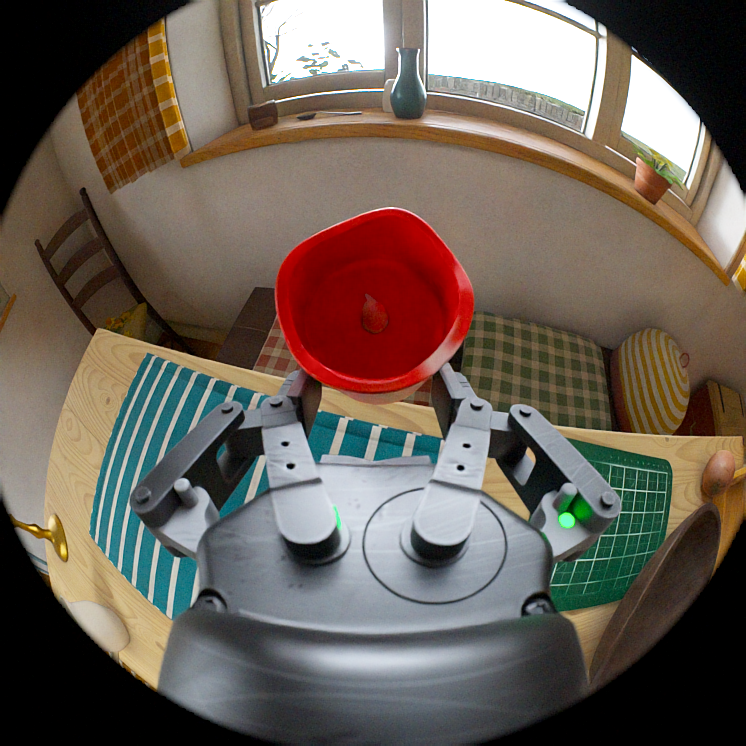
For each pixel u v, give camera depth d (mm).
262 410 92
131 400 247
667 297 411
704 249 236
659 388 379
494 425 93
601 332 614
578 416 493
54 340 539
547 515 56
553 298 581
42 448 423
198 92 302
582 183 323
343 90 423
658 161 197
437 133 327
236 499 199
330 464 72
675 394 338
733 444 138
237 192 506
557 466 65
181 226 609
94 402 245
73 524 141
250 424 92
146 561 150
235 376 264
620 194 282
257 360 598
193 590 145
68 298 539
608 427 472
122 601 106
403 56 245
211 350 1204
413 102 317
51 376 529
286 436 72
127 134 225
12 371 274
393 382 94
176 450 67
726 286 225
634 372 470
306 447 69
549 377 551
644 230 324
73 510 153
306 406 112
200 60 228
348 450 224
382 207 501
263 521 52
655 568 77
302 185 481
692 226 312
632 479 181
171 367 269
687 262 300
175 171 441
